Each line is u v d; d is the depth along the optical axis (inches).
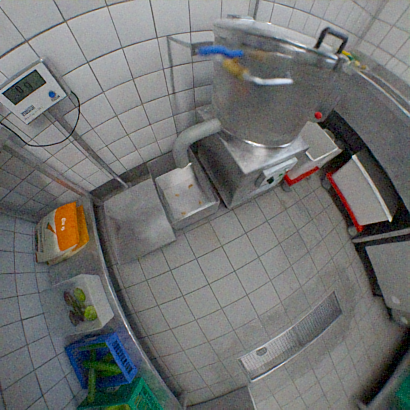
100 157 30.18
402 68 14.10
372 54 18.24
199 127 20.29
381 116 16.73
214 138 25.15
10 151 12.25
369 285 31.72
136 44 13.64
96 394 14.10
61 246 24.21
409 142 13.48
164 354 27.99
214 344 29.46
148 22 11.32
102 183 38.16
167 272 36.38
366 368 20.38
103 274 28.47
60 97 12.17
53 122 16.32
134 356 21.79
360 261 35.19
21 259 20.61
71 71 11.95
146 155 38.59
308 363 24.90
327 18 14.02
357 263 35.07
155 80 21.11
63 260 28.83
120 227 36.96
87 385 14.74
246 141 20.01
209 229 40.33
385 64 17.00
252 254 37.94
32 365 10.88
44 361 13.21
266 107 13.81
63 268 28.08
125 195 40.13
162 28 12.88
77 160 26.54
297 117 14.36
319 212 41.74
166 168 39.55
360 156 29.26
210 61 21.40
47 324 19.07
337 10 12.19
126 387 16.28
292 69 8.81
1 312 11.28
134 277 35.60
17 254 19.97
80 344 18.22
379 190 25.52
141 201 39.49
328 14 13.18
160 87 22.95
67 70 11.45
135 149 34.54
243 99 14.25
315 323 33.09
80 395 13.99
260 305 33.12
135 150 34.84
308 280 34.71
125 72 17.02
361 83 16.58
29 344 12.80
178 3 10.13
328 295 32.52
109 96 19.31
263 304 33.17
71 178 29.39
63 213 26.69
